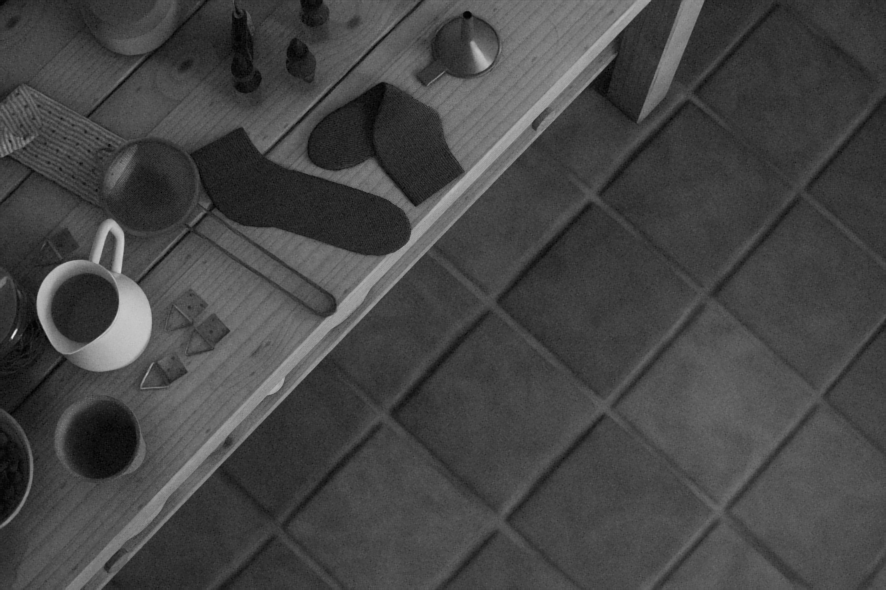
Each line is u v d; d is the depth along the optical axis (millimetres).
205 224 1448
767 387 2243
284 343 1420
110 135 1467
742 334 2266
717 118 2347
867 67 2357
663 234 2300
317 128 1464
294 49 1382
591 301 2279
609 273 2288
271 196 1449
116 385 1415
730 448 2224
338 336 2072
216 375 1415
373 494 2222
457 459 2231
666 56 2053
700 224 2302
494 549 2199
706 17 2380
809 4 2382
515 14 1490
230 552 2207
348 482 2227
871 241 2291
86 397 1307
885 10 2377
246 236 1425
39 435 1406
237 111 1474
